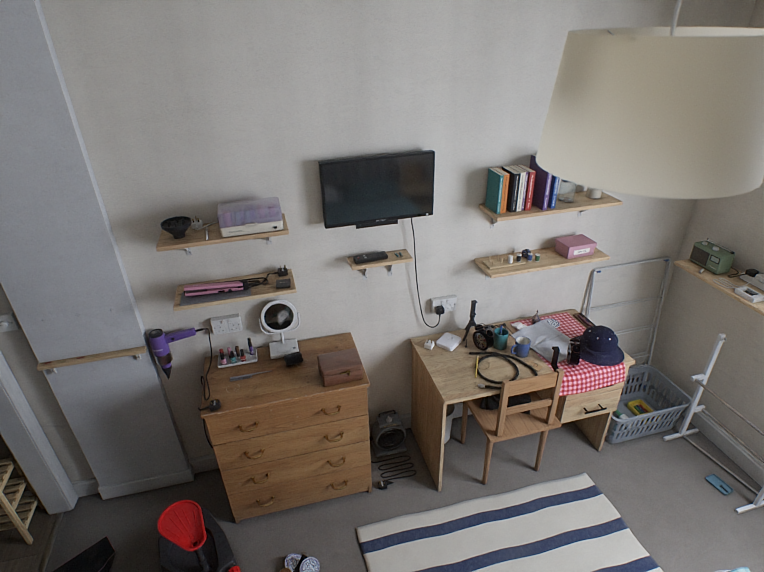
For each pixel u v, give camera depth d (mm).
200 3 1811
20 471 2591
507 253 2724
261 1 1856
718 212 2734
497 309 2908
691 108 610
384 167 2226
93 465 2678
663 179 651
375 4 1955
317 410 2349
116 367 2413
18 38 1679
